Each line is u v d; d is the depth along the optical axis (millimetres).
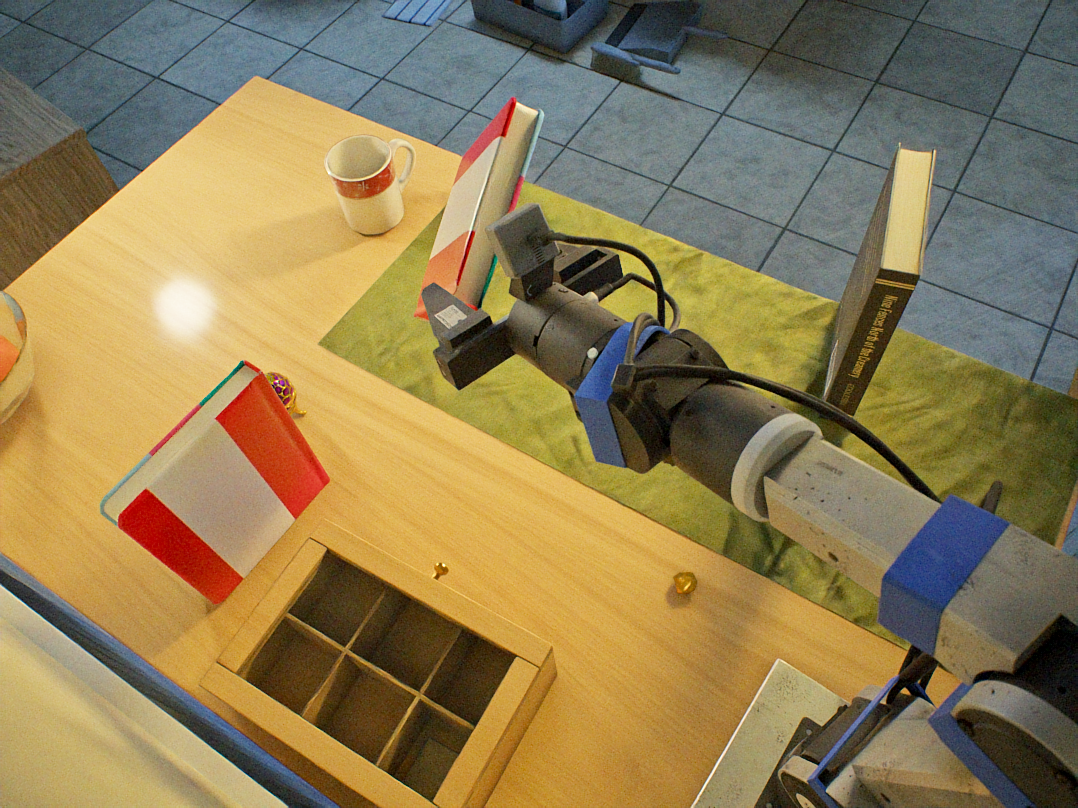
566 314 537
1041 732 300
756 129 2244
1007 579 337
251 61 2541
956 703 343
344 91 2437
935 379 907
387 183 1018
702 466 441
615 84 2377
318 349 982
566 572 818
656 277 521
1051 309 1873
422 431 914
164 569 847
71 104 2485
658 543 828
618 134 2266
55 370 990
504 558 830
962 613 333
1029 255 1958
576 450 888
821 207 2080
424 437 910
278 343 991
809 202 2092
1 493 906
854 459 407
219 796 609
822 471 406
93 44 2643
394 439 911
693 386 465
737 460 421
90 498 896
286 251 1069
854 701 604
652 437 467
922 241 704
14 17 2752
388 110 2378
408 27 2582
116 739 540
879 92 2290
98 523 879
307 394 949
